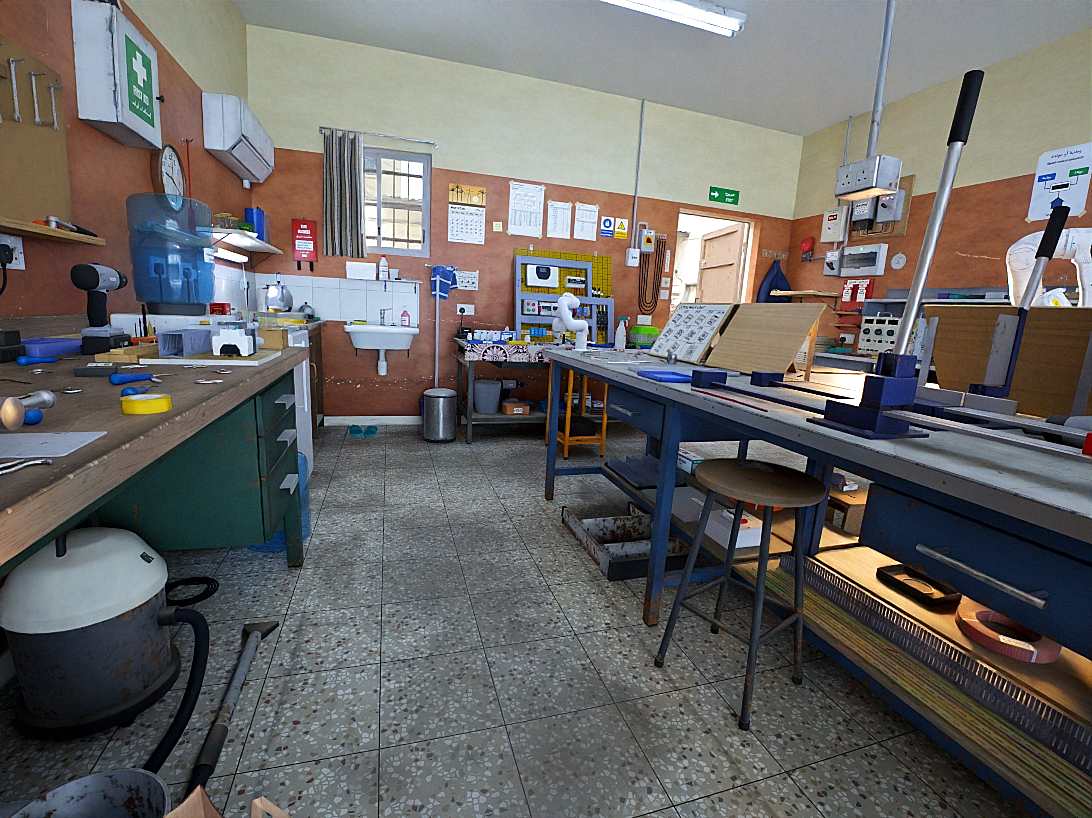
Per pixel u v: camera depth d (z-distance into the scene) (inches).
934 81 138.96
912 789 42.43
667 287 185.52
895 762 45.23
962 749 38.90
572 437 138.86
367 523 90.39
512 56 143.37
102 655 41.02
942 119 139.80
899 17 111.53
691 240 263.15
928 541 30.25
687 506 85.72
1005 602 26.15
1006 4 102.70
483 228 161.08
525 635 61.59
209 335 54.55
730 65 140.45
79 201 60.86
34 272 52.94
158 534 51.62
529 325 167.10
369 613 63.99
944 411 40.29
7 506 14.44
